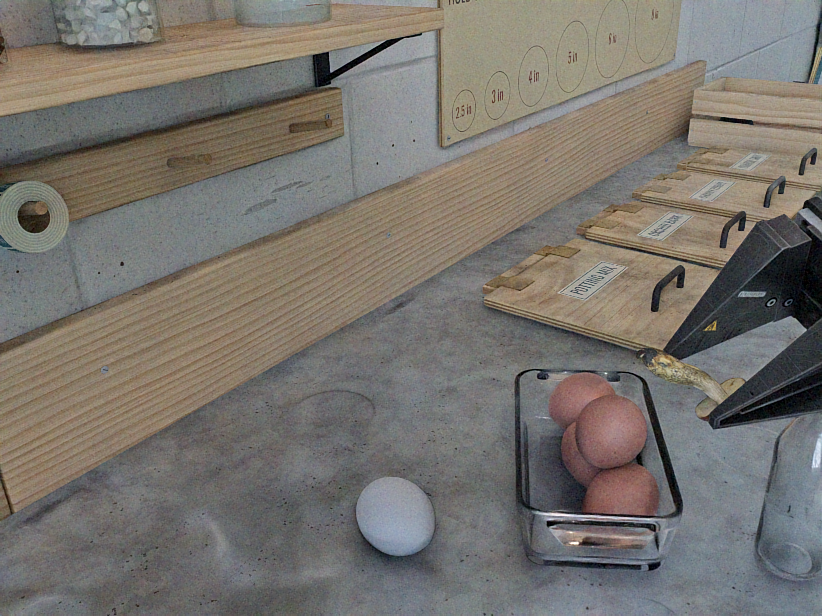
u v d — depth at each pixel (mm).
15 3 665
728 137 1792
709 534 699
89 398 789
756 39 2330
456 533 710
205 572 676
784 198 1442
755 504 732
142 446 844
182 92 816
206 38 687
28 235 653
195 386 896
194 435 859
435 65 1142
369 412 889
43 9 685
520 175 1366
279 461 813
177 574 675
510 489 762
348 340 1044
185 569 680
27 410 739
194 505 755
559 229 1389
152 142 778
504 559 679
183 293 850
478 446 826
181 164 783
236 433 860
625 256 1222
